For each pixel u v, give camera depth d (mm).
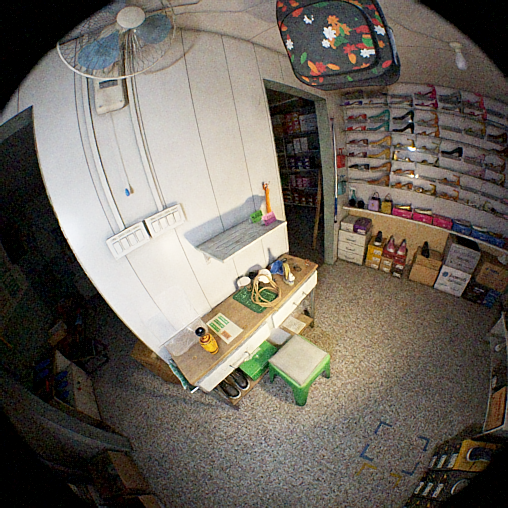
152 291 740
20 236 1157
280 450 790
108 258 555
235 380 1116
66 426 322
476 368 717
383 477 424
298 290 1123
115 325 1968
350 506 307
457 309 1293
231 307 1030
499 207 830
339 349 1404
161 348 834
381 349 1289
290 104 2989
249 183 989
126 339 1755
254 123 864
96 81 231
